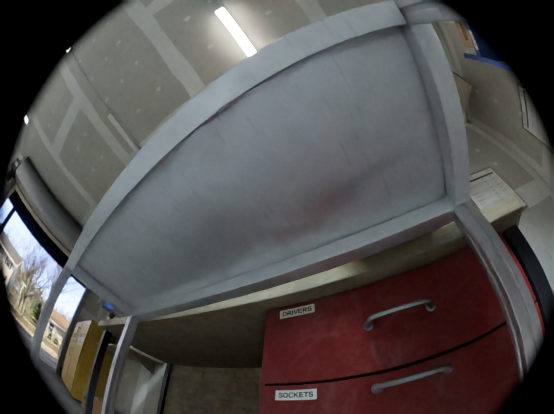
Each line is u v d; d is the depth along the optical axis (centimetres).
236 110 26.7
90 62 114.4
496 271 20.1
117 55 120.4
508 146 103.7
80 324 200.1
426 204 35.3
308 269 43.0
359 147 29.5
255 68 19.8
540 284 19.8
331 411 29.9
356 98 24.7
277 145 30.2
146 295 64.3
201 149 30.7
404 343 32.4
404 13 13.0
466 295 30.7
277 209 38.1
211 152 31.0
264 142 29.9
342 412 28.9
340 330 41.1
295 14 113.4
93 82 133.6
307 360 39.8
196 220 40.5
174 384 118.9
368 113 25.9
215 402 98.0
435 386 23.8
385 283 42.9
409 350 31.0
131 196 36.7
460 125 21.3
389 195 34.8
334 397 31.8
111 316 211.8
